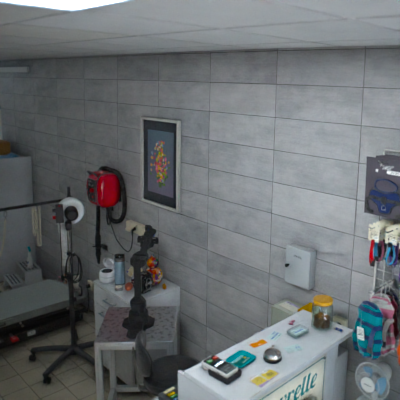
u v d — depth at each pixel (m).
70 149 4.788
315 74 2.686
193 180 3.494
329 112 2.644
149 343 2.889
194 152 3.459
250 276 3.175
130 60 3.923
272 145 2.947
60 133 4.915
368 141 2.494
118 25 1.870
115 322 3.103
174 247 3.723
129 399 3.456
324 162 2.695
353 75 2.521
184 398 2.075
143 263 3.047
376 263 2.367
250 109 3.048
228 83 3.163
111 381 3.358
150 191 3.865
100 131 4.347
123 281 3.666
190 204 3.541
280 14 1.458
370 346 2.216
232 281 3.300
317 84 2.682
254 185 3.080
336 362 2.535
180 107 3.526
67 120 4.782
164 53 3.605
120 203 4.214
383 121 2.426
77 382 3.622
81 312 4.538
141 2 1.303
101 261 4.547
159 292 3.587
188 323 3.687
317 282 2.798
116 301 3.521
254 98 3.016
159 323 3.118
